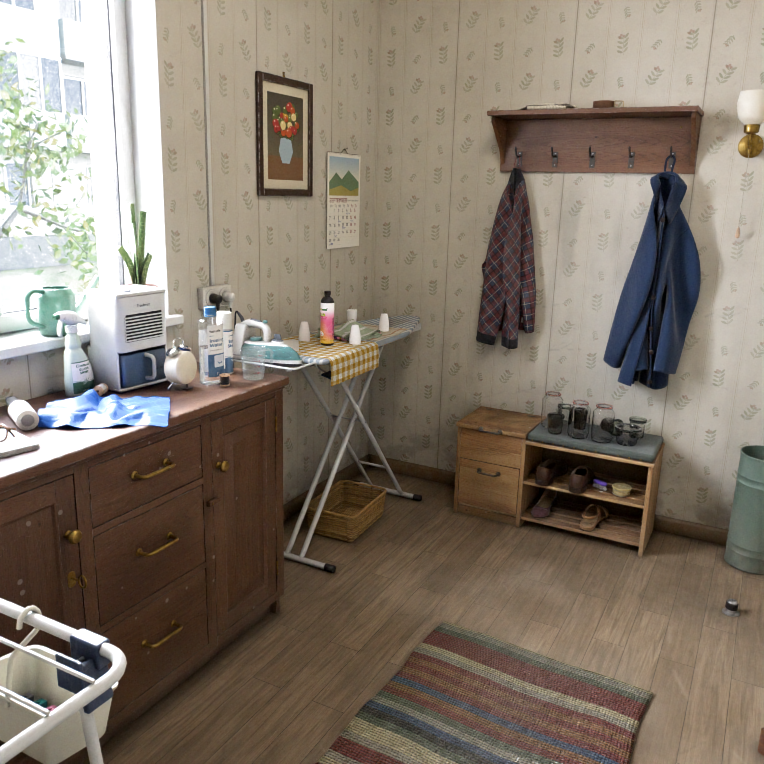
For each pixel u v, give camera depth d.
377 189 3.650
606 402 3.335
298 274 3.174
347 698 2.173
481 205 3.419
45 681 1.059
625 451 3.018
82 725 0.906
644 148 3.030
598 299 3.258
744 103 2.702
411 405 3.811
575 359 3.361
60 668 0.843
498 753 1.968
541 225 3.309
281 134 2.917
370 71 3.467
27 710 0.922
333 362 2.664
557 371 3.412
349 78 3.315
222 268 2.731
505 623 2.576
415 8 3.374
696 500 3.239
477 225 3.448
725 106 2.880
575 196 3.214
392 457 3.930
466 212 3.460
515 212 3.236
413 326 3.360
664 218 2.896
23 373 2.052
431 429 3.785
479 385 3.610
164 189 2.422
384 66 3.501
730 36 2.825
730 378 3.073
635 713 2.131
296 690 2.201
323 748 1.976
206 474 2.116
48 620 0.941
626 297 3.081
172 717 2.074
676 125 2.957
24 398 2.066
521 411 3.535
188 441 2.030
